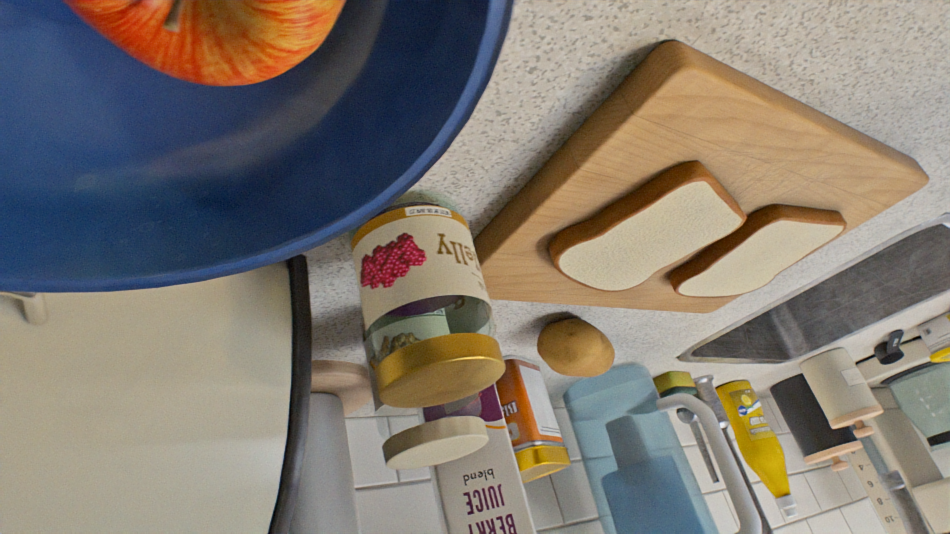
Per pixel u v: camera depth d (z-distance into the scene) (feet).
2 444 0.831
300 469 1.092
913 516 2.314
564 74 0.941
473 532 1.520
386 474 2.151
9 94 0.663
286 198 0.747
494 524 1.534
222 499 1.025
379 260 1.031
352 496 1.661
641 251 1.310
